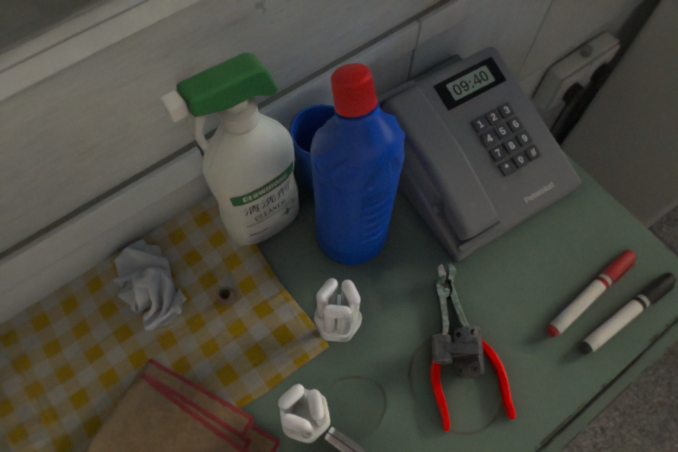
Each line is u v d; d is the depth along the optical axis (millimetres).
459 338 552
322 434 519
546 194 612
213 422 509
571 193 637
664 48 1075
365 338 561
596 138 1369
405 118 567
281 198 554
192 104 383
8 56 338
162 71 451
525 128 625
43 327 561
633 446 1249
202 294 578
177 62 454
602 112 1305
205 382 538
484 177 604
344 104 388
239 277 586
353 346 557
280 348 553
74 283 582
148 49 424
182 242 604
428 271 594
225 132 449
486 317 571
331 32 554
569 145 1467
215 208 624
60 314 567
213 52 471
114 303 573
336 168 417
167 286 561
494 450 513
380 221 510
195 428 502
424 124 567
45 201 480
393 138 405
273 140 473
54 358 547
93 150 470
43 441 511
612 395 540
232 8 446
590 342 544
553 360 551
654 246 608
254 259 595
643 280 590
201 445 496
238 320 565
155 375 532
